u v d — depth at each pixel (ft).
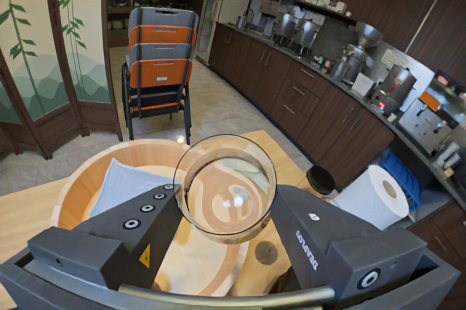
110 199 0.762
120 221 0.209
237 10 8.183
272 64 6.072
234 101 7.766
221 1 7.384
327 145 5.082
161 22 2.301
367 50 4.463
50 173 3.184
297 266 0.209
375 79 4.579
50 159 3.411
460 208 1.945
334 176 5.073
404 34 3.232
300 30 5.100
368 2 3.714
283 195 0.312
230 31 7.443
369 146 3.923
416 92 3.510
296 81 5.443
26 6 1.396
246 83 7.579
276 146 2.068
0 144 2.487
